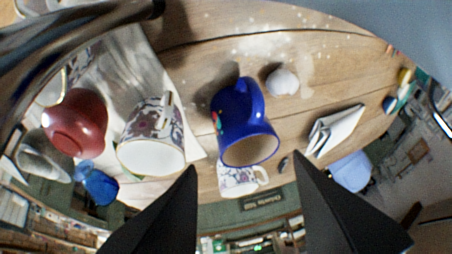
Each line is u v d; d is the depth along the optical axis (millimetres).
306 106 291
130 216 2485
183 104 241
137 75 191
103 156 307
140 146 212
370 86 283
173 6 141
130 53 168
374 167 2477
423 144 979
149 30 155
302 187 68
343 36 183
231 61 202
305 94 266
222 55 194
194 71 205
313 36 184
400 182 1625
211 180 469
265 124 168
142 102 187
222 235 1452
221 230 1489
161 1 124
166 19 150
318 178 53
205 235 1451
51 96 97
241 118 175
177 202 70
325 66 225
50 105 89
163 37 165
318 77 241
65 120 121
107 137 265
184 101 237
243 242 1313
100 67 170
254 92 159
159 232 51
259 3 150
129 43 159
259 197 1717
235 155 224
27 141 125
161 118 132
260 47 192
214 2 145
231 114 187
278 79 192
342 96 290
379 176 2563
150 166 201
